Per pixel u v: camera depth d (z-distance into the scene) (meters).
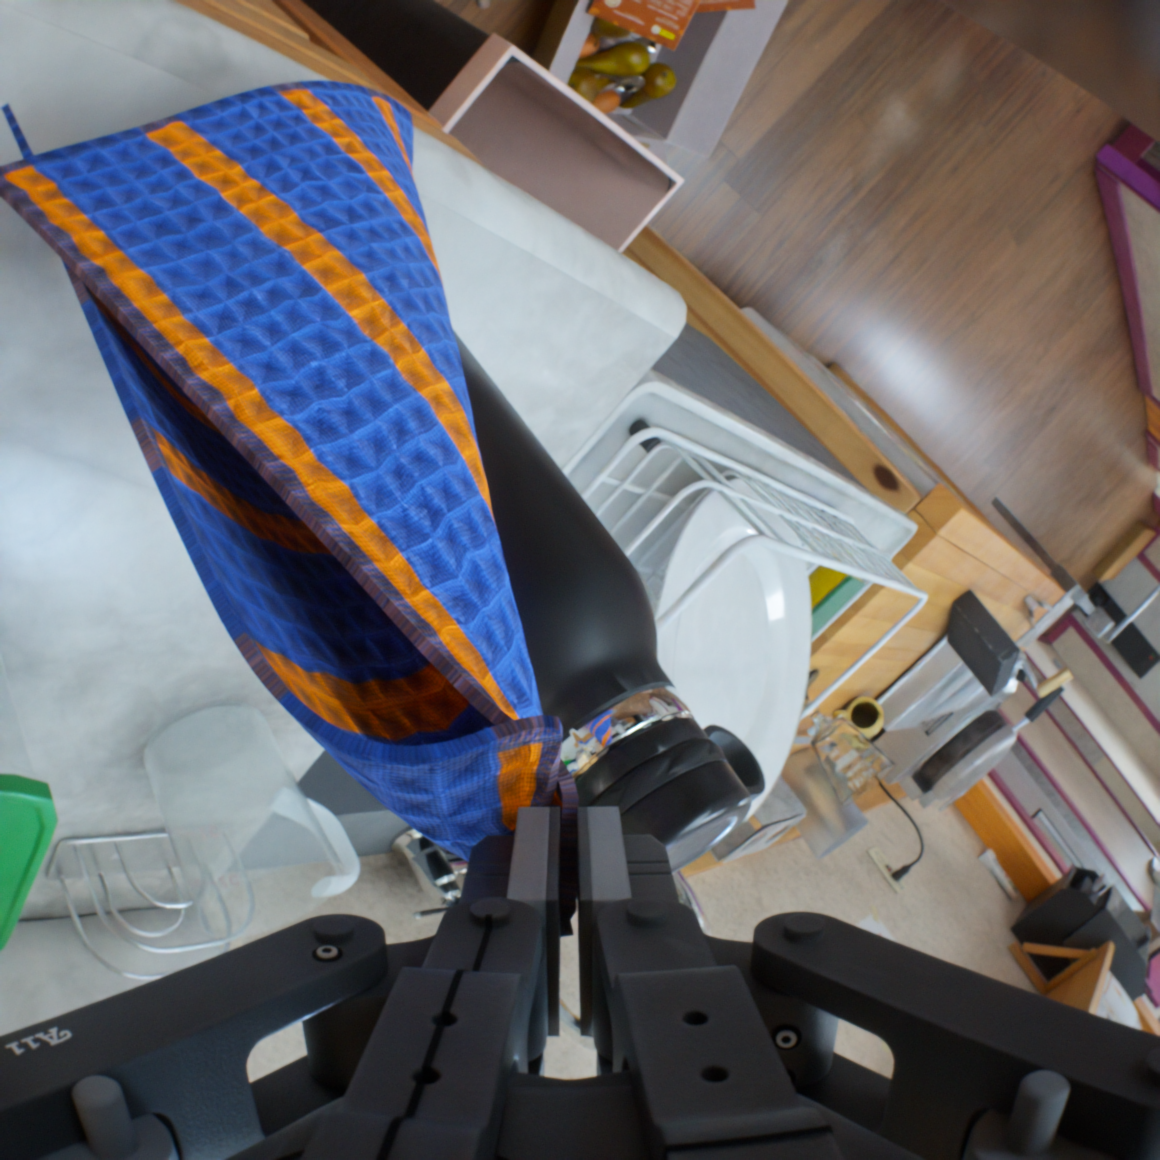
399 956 0.109
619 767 0.262
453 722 0.187
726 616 0.697
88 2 0.223
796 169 1.821
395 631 0.204
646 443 0.594
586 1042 0.857
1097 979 1.640
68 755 0.498
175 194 0.203
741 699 0.725
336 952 0.099
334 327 0.200
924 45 1.689
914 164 2.000
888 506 0.937
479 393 0.325
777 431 0.850
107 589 0.423
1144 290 3.061
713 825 0.265
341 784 0.863
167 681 0.502
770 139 1.713
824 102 1.698
